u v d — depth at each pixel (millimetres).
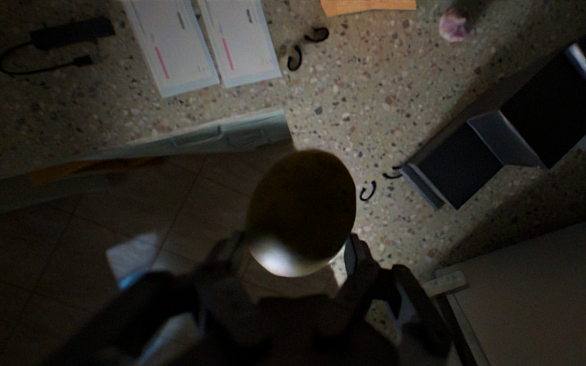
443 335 114
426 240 486
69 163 800
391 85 463
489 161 370
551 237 473
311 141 452
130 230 1236
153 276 113
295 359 66
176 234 1262
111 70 409
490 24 480
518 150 297
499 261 442
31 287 1198
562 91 277
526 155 291
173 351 1288
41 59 397
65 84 402
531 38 491
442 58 472
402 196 476
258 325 93
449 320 447
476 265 449
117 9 406
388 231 476
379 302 481
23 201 915
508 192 501
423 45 467
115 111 412
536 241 473
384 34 457
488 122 309
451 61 475
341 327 99
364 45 454
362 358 98
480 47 480
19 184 917
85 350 81
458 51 475
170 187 1248
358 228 469
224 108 432
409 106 469
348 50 451
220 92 430
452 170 363
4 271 1181
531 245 465
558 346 265
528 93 272
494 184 497
